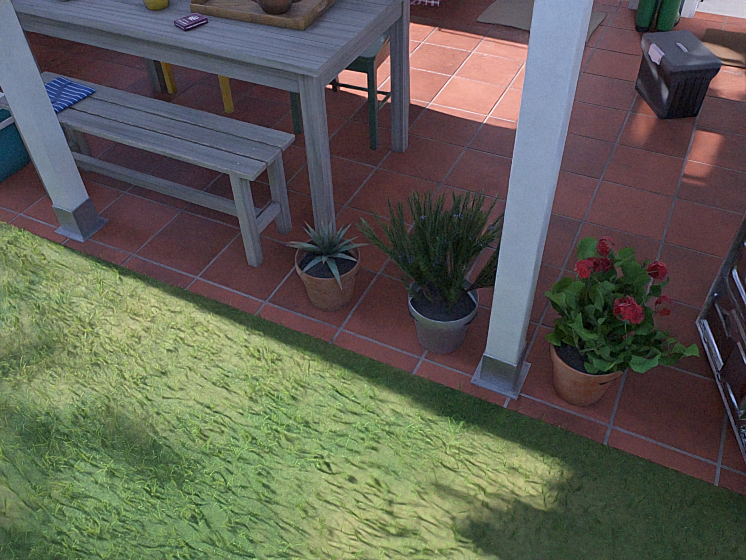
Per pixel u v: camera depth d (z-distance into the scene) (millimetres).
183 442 1985
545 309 2328
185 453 1959
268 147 2296
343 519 1801
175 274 2501
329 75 2215
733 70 3489
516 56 3664
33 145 2403
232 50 2138
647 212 2685
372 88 2836
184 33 2238
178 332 2296
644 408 2025
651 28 3866
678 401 2040
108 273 2516
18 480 1911
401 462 1919
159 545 1764
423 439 1970
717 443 1934
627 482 1856
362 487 1866
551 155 1491
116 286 2465
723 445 1931
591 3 1318
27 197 2868
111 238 2659
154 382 2146
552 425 1985
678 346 1745
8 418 2063
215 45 2167
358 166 2965
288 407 2064
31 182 2945
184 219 2732
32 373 2186
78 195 2585
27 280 2501
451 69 3579
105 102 2546
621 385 2090
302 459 1934
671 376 2107
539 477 1874
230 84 3527
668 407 2026
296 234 2646
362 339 2250
